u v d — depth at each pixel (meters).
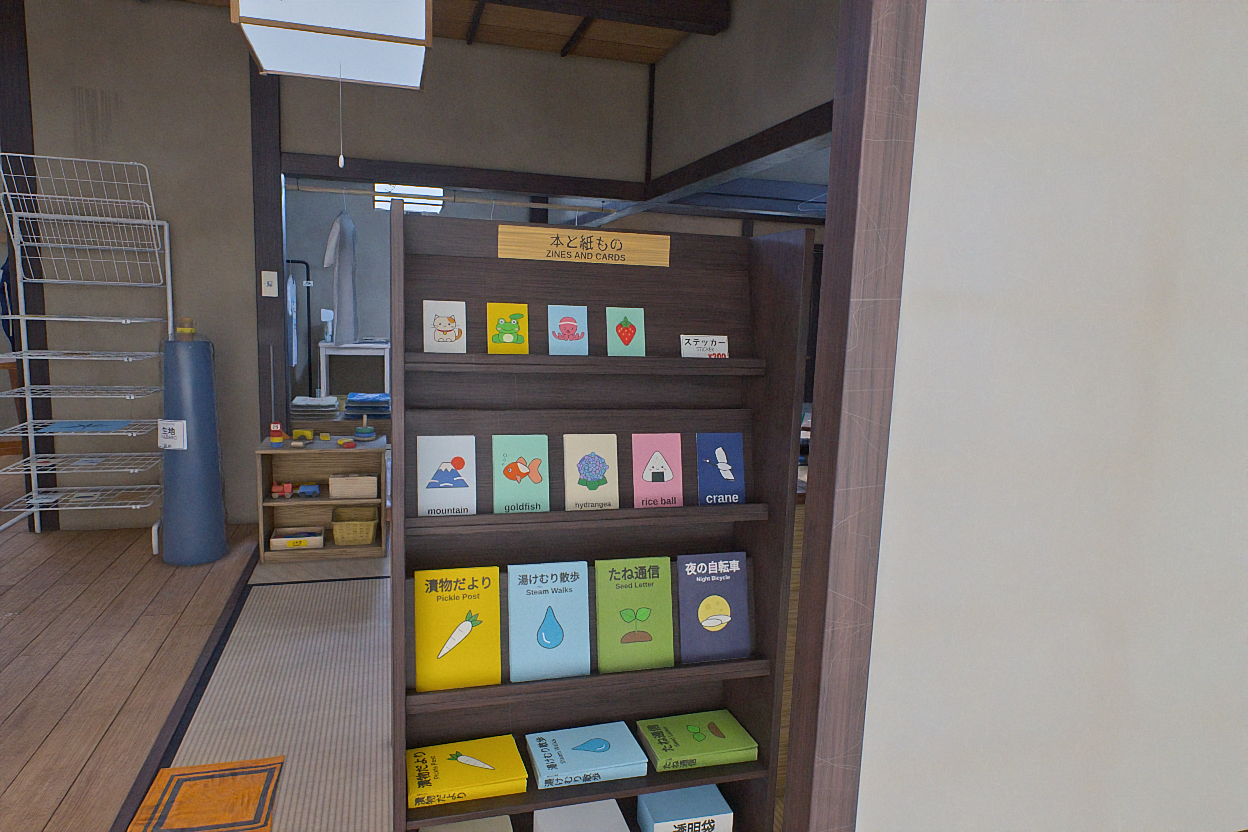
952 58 0.393
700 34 3.637
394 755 1.338
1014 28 0.401
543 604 1.478
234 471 3.951
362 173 3.913
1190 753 0.518
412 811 1.395
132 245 3.681
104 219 3.479
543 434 1.496
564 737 1.597
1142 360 0.457
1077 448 0.453
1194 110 0.441
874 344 0.398
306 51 2.091
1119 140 0.429
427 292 1.441
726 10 3.288
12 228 3.534
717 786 1.798
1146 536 0.478
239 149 3.748
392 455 1.264
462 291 1.459
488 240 1.475
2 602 2.890
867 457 0.407
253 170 3.773
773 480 1.533
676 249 1.582
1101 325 0.445
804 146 2.772
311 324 6.722
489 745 1.558
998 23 0.397
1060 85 0.413
